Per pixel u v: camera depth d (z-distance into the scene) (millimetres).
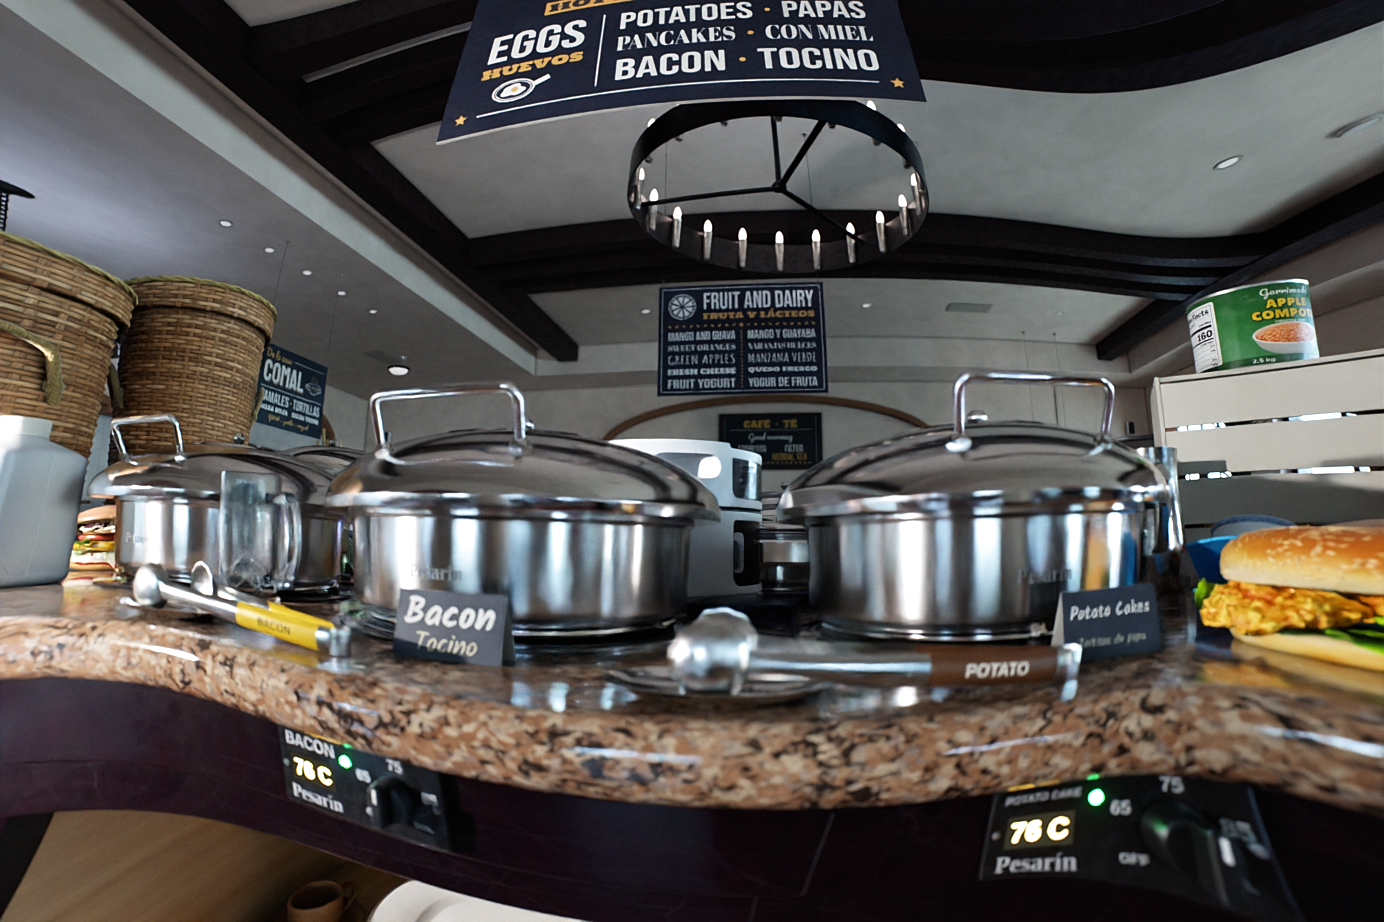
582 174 4965
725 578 900
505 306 7346
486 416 10730
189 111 3075
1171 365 7479
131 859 502
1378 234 4584
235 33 2742
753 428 9919
